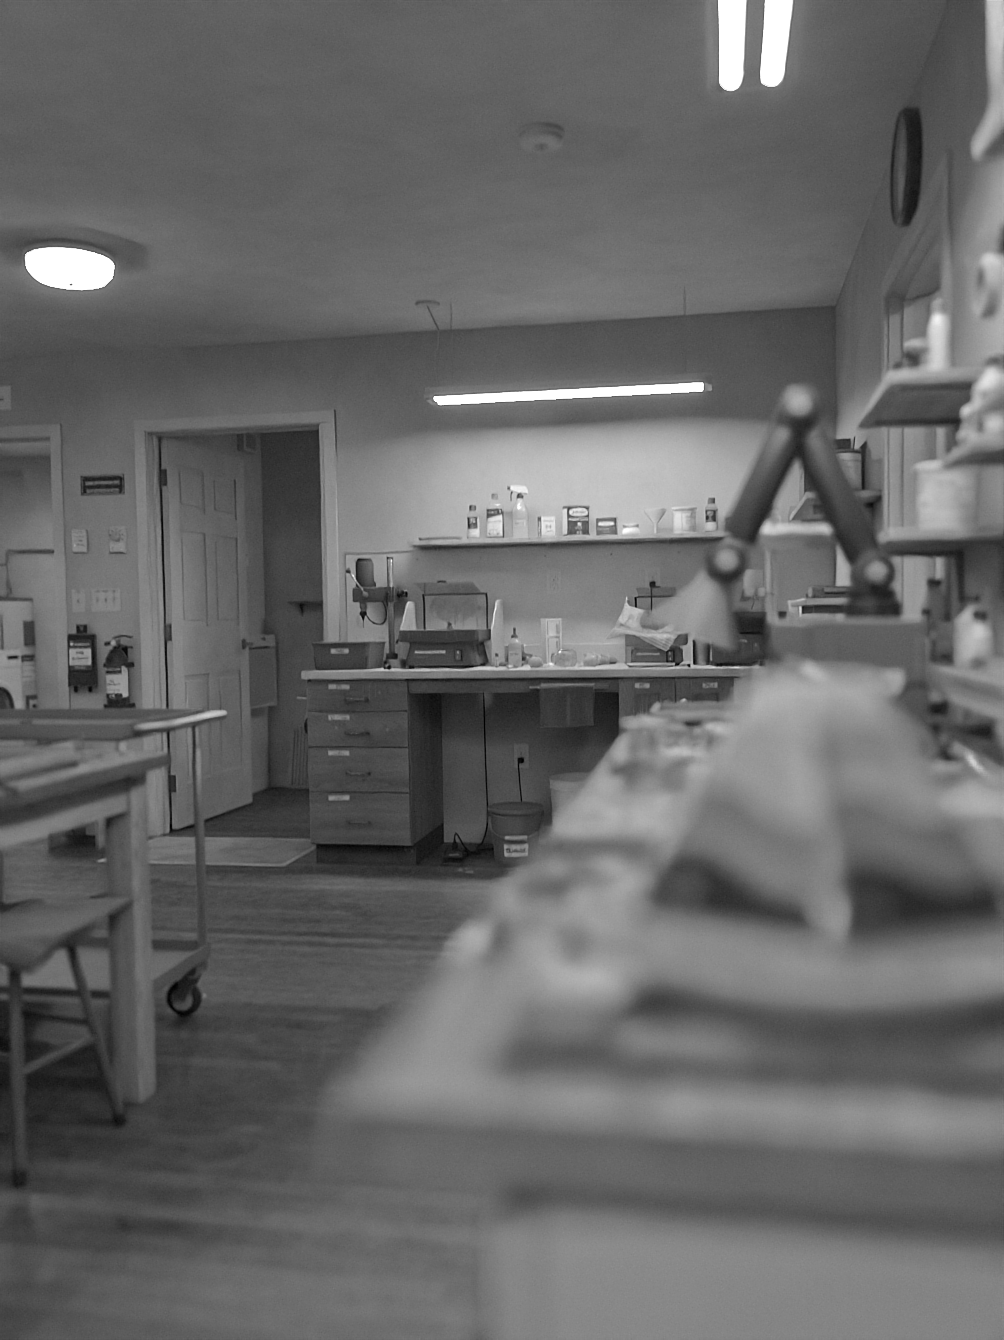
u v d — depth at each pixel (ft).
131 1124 8.138
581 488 17.683
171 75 9.476
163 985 9.507
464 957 2.579
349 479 18.347
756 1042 1.877
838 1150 1.686
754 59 6.715
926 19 8.778
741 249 14.221
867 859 2.049
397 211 12.707
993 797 3.073
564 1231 1.825
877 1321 1.743
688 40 9.039
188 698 20.030
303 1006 10.580
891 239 11.375
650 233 13.572
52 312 16.562
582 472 17.668
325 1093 8.618
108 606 19.192
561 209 12.728
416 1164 1.806
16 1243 6.591
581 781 17.177
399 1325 5.765
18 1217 6.881
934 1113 1.737
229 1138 7.891
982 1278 1.712
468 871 16.134
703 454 17.325
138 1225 6.766
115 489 19.078
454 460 18.023
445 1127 1.794
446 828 18.291
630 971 2.028
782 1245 1.763
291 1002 10.697
